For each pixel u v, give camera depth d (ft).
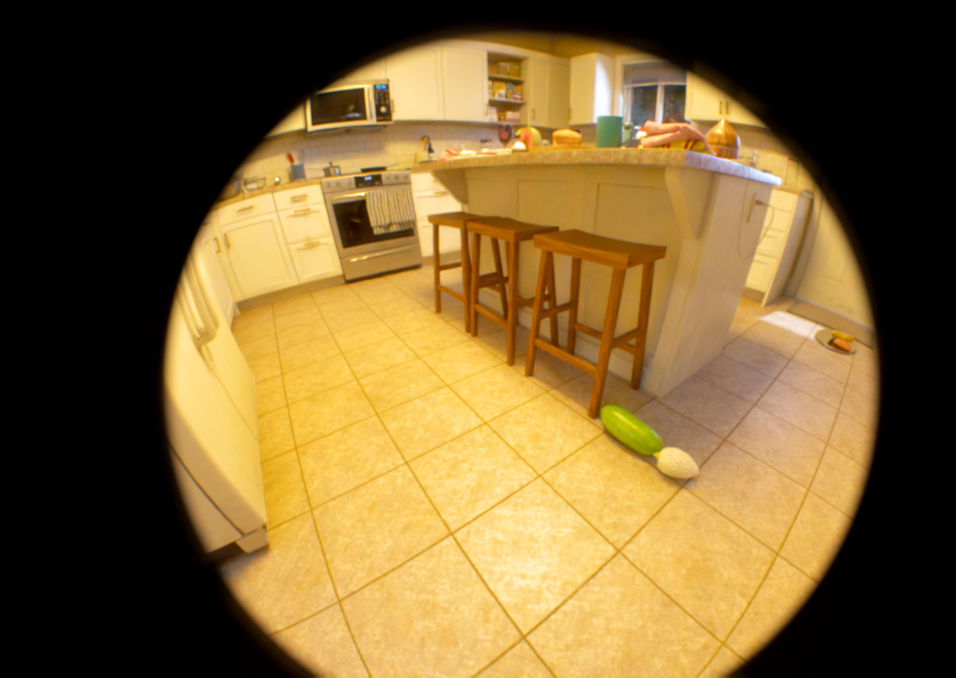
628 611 2.247
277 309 7.606
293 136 7.481
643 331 3.985
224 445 2.282
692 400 4.380
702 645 1.987
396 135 9.288
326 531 2.784
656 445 3.362
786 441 3.660
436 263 6.358
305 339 6.096
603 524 2.877
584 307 4.957
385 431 3.918
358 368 5.149
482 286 5.563
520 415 4.152
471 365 5.191
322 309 7.431
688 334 3.982
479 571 2.534
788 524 2.737
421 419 4.102
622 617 2.214
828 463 3.312
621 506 3.029
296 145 7.687
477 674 1.918
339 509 2.988
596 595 2.361
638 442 3.429
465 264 5.519
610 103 9.901
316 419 4.098
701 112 7.260
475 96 9.222
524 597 2.362
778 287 7.737
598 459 3.526
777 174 7.210
